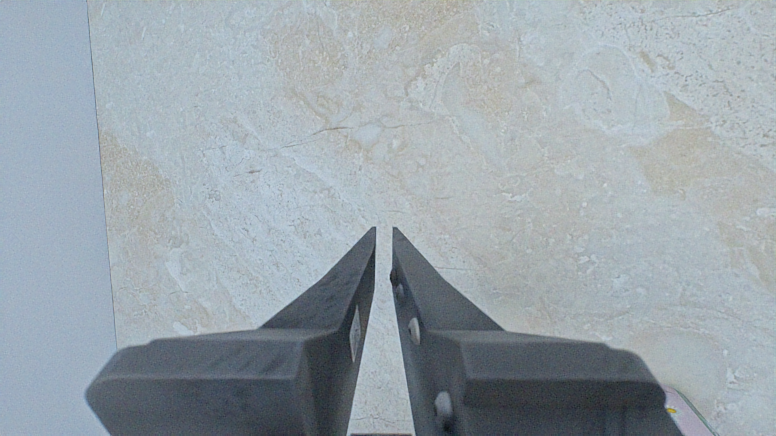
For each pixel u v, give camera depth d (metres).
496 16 0.374
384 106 0.419
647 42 0.331
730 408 0.321
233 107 0.491
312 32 0.446
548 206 0.364
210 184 0.510
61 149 0.534
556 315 0.366
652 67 0.331
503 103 0.375
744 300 0.315
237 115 0.489
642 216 0.338
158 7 0.530
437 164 0.400
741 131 0.311
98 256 0.572
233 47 0.487
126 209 0.568
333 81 0.439
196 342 0.050
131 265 0.569
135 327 0.572
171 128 0.530
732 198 0.315
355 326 0.089
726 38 0.312
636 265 0.341
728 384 0.321
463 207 0.393
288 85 0.461
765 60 0.304
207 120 0.507
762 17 0.303
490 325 0.074
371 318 0.434
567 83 0.354
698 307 0.326
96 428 0.553
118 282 0.581
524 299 0.375
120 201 0.572
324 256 0.453
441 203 0.401
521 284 0.376
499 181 0.379
